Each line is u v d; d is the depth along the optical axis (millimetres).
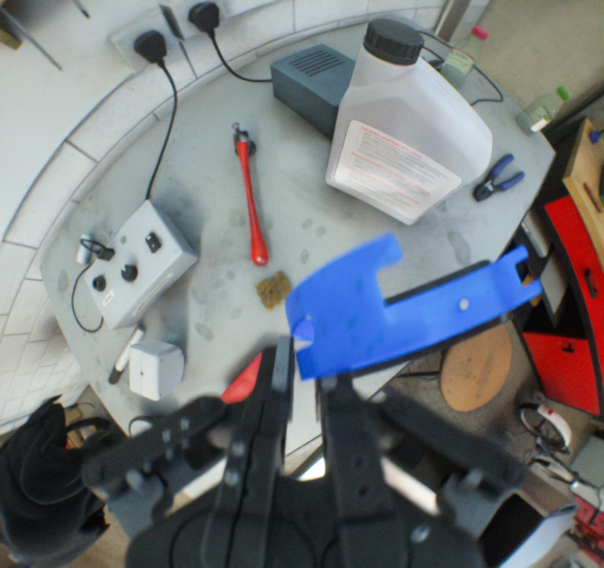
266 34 342
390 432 71
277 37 366
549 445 774
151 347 268
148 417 295
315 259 353
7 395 431
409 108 148
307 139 366
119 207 361
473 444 51
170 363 285
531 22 329
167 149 367
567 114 533
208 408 72
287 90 318
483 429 1142
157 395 250
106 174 366
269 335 346
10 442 206
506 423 1139
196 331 346
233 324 347
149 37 160
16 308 351
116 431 582
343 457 52
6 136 127
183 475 59
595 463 780
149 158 367
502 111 378
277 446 58
